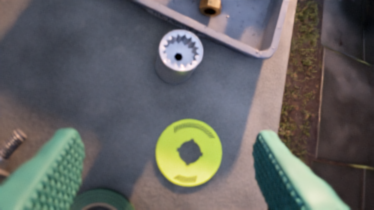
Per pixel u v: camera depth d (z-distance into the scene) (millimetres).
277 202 76
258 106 300
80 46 223
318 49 1472
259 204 247
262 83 316
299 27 1471
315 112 1280
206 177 233
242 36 328
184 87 265
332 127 1287
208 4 293
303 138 1176
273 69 333
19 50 188
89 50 227
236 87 296
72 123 192
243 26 335
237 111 284
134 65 246
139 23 267
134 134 218
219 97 280
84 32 231
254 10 356
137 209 190
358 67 1577
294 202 66
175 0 300
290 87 1267
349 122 1356
